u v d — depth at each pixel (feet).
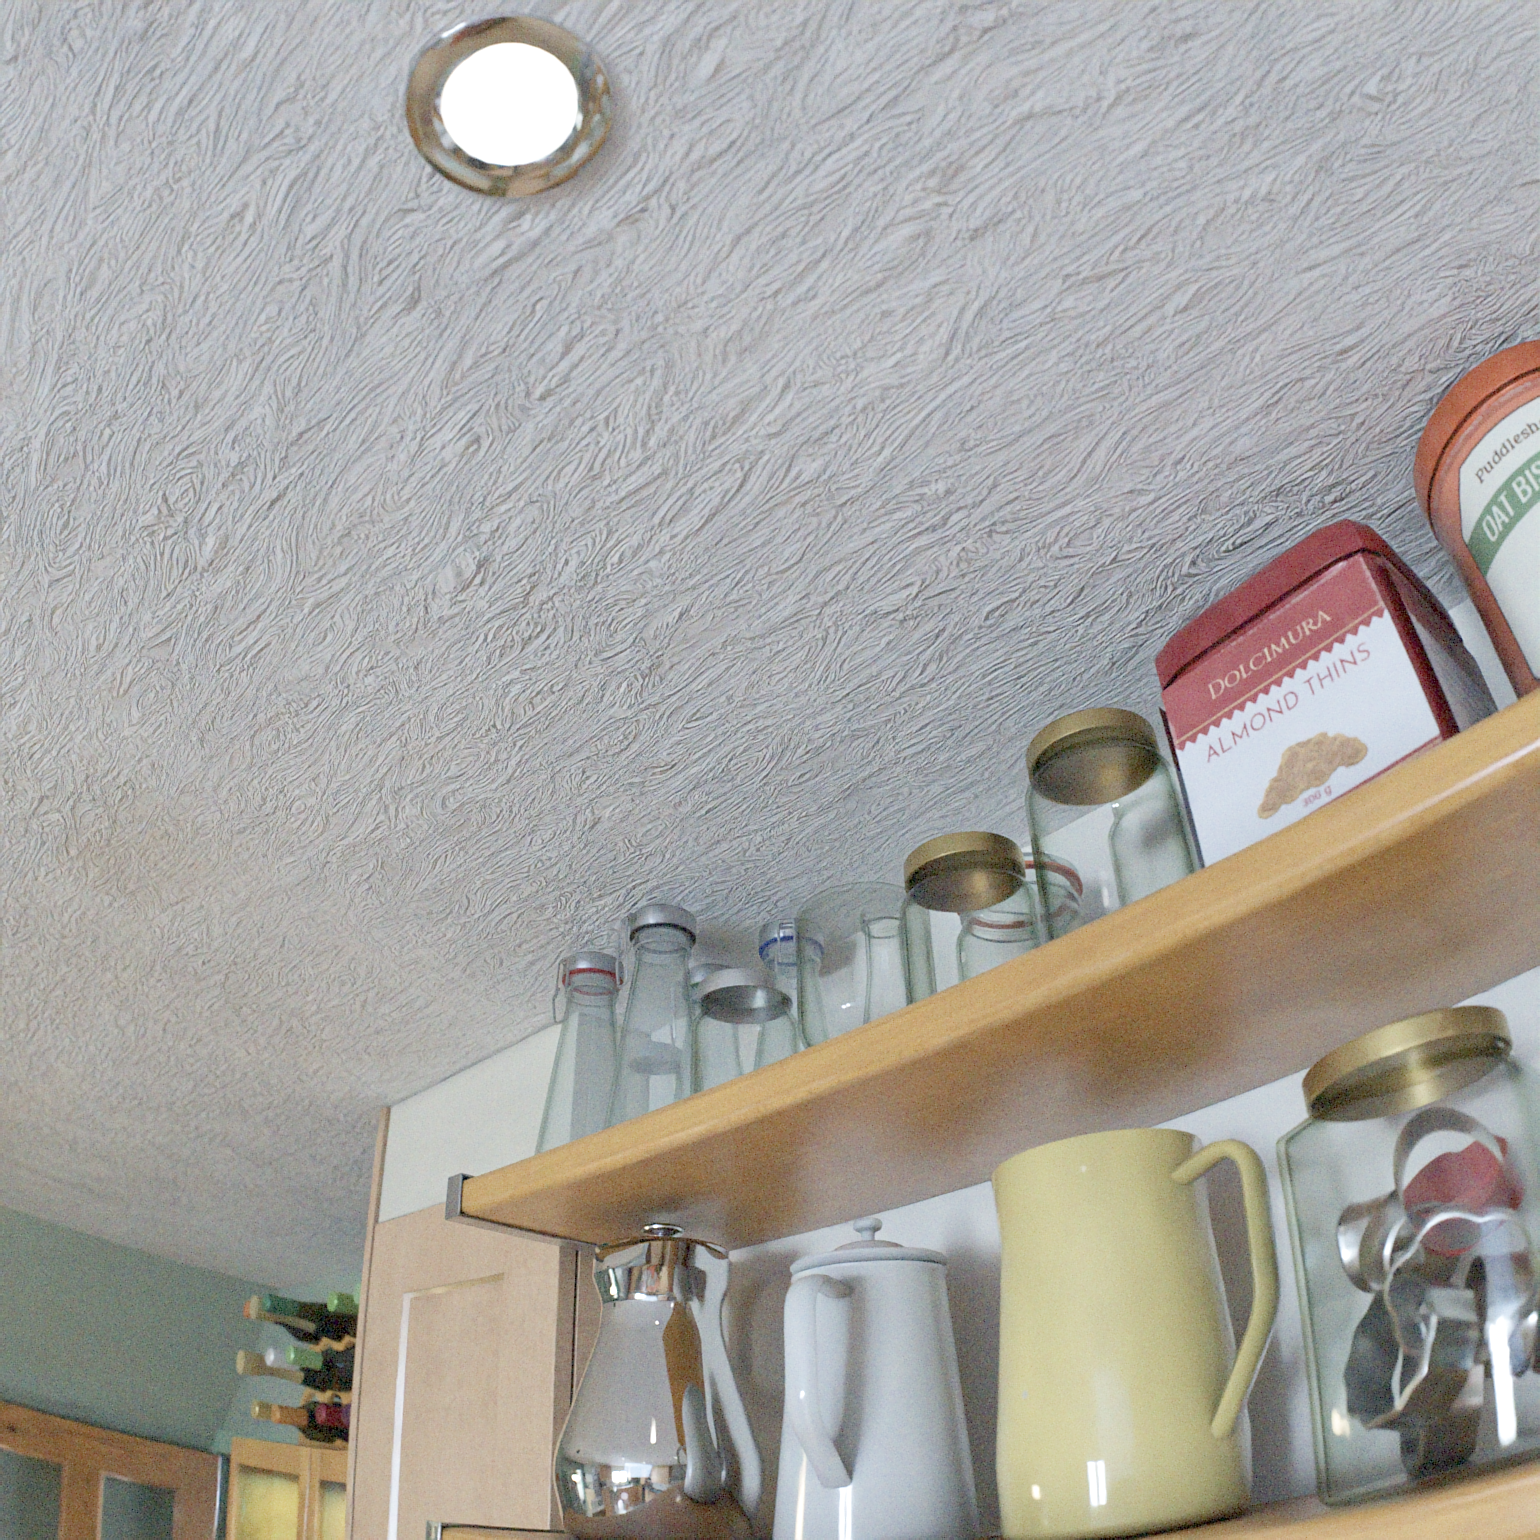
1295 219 1.420
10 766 2.495
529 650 2.206
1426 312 1.520
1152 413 1.738
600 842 2.752
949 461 1.837
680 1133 2.177
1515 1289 1.164
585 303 1.591
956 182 1.425
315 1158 4.986
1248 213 1.423
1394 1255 1.445
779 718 2.378
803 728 2.405
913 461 1.839
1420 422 1.701
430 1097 4.059
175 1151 5.107
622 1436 2.143
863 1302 1.960
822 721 2.387
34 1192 6.375
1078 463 1.831
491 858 2.811
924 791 2.588
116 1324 7.545
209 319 1.562
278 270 1.505
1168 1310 1.525
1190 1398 1.433
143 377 1.636
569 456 1.828
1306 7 1.142
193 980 3.440
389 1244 3.847
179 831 2.725
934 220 1.477
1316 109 1.268
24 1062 4.237
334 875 2.886
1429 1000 1.749
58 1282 7.238
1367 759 1.495
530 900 2.976
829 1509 1.718
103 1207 6.437
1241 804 1.671
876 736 2.427
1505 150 1.256
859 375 1.702
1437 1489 0.963
